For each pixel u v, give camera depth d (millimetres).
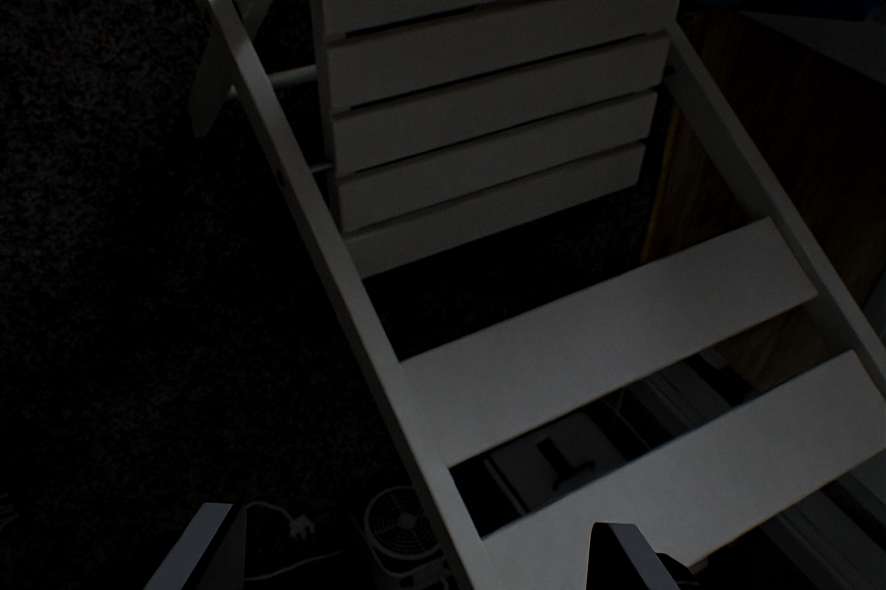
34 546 1322
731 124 683
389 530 1659
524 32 588
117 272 1071
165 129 978
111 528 1393
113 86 913
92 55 879
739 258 643
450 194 655
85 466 1266
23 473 1209
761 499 564
